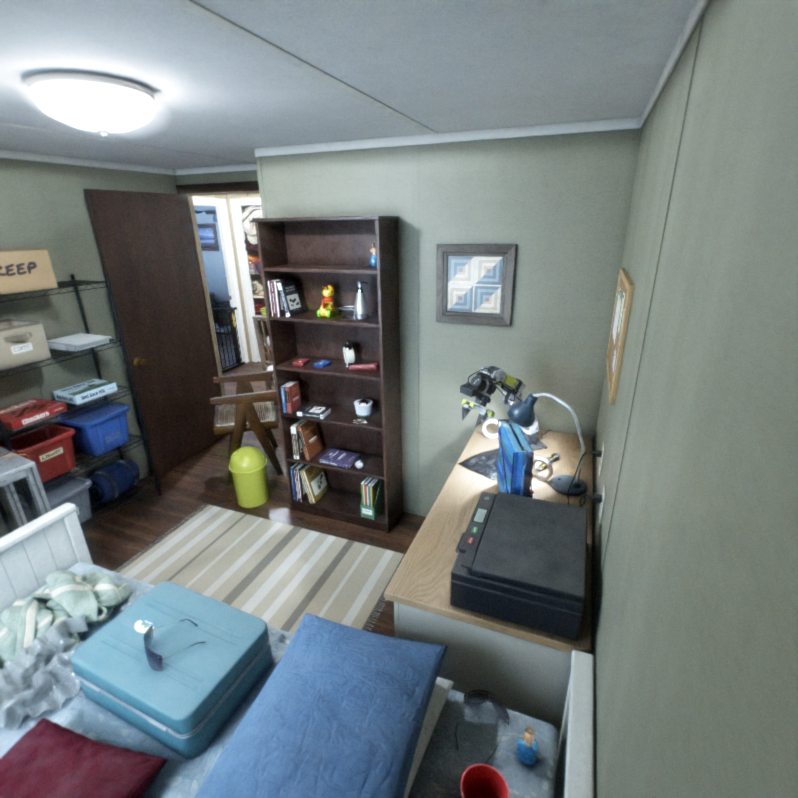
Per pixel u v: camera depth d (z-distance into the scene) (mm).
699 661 427
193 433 3794
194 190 3428
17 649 1376
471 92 1482
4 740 1226
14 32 970
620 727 755
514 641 1308
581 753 966
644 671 638
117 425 2947
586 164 2006
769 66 444
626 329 1460
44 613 1473
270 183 2582
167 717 1133
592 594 1485
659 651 572
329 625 1297
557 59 1186
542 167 2071
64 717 1281
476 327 2439
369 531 2863
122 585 1714
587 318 2223
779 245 367
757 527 341
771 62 440
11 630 1421
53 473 2622
